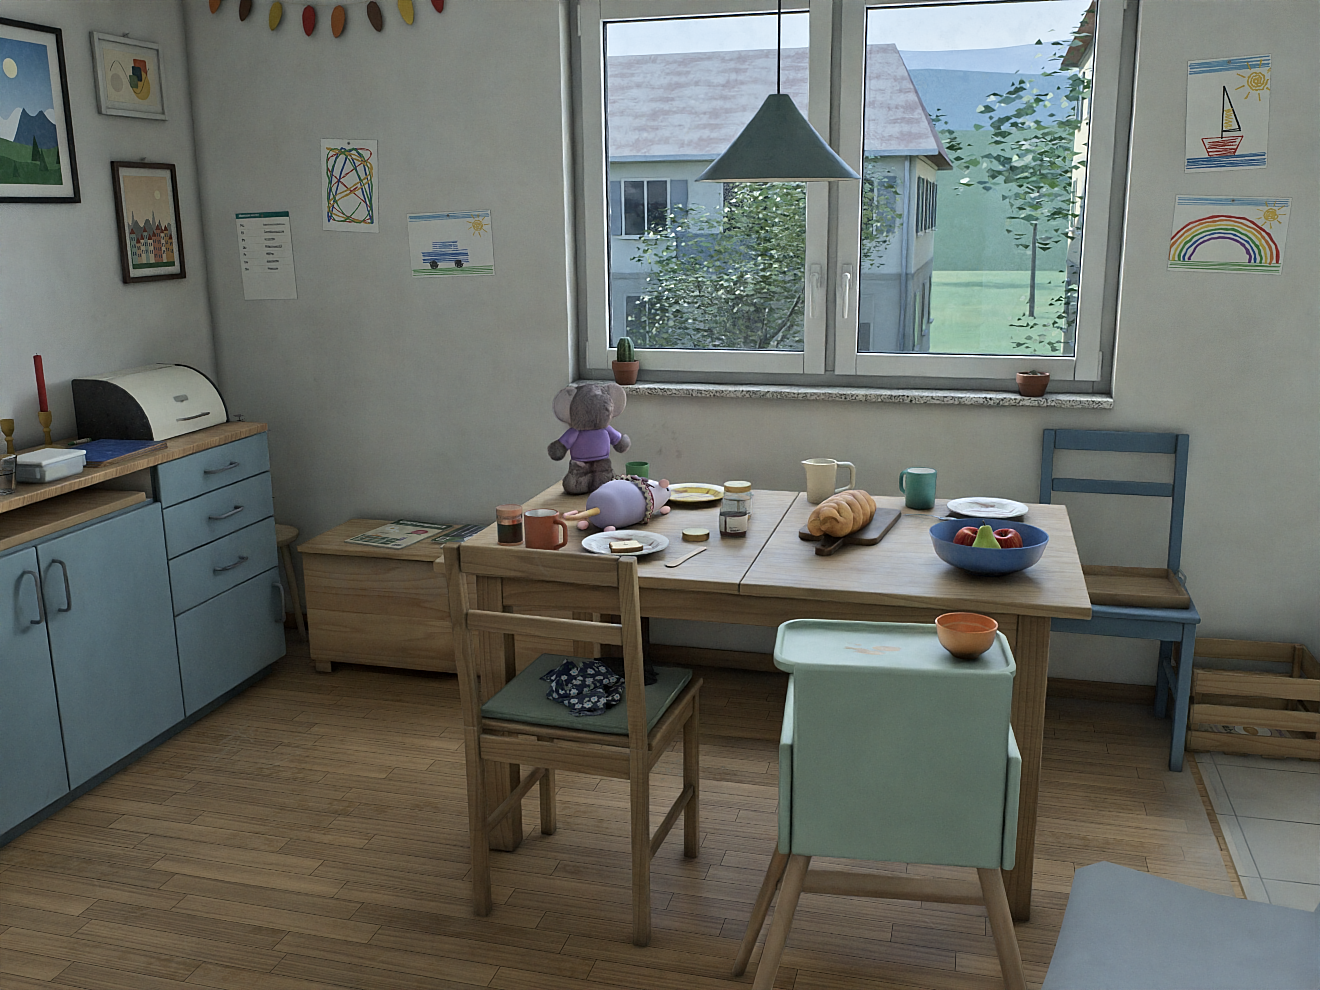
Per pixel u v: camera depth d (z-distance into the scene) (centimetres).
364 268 405.0
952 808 179.5
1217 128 328.1
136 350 388.0
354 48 388.2
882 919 258.3
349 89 391.9
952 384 372.5
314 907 265.1
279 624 393.7
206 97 406.0
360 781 324.1
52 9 345.4
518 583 270.4
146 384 355.7
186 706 348.5
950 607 238.4
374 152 394.4
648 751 244.0
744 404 381.1
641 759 239.6
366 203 399.3
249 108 402.8
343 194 400.7
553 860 283.5
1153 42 327.5
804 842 184.7
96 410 348.9
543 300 390.9
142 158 385.9
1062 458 359.2
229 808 309.9
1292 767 325.5
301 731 355.9
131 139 380.4
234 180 410.3
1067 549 270.4
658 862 282.1
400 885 273.5
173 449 338.3
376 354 411.2
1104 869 189.1
